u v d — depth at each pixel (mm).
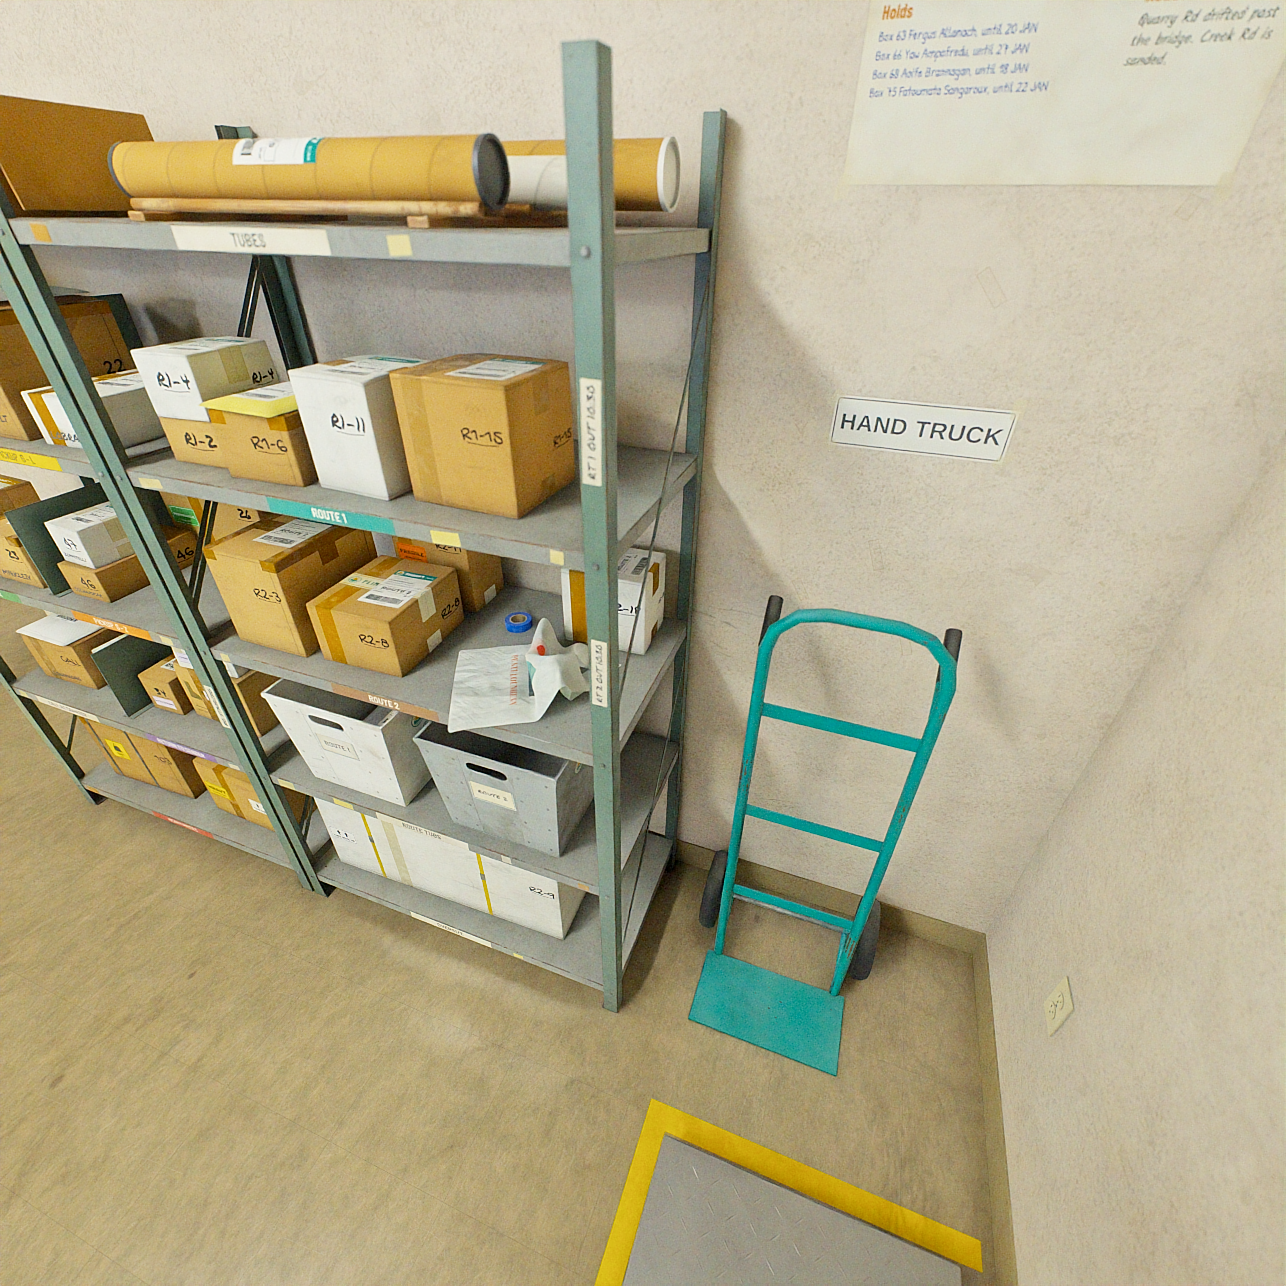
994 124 870
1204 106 796
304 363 1474
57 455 1201
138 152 882
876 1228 1293
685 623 1476
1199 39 768
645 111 1000
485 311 1269
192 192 886
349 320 1388
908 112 894
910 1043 1583
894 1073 1527
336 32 1092
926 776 1508
